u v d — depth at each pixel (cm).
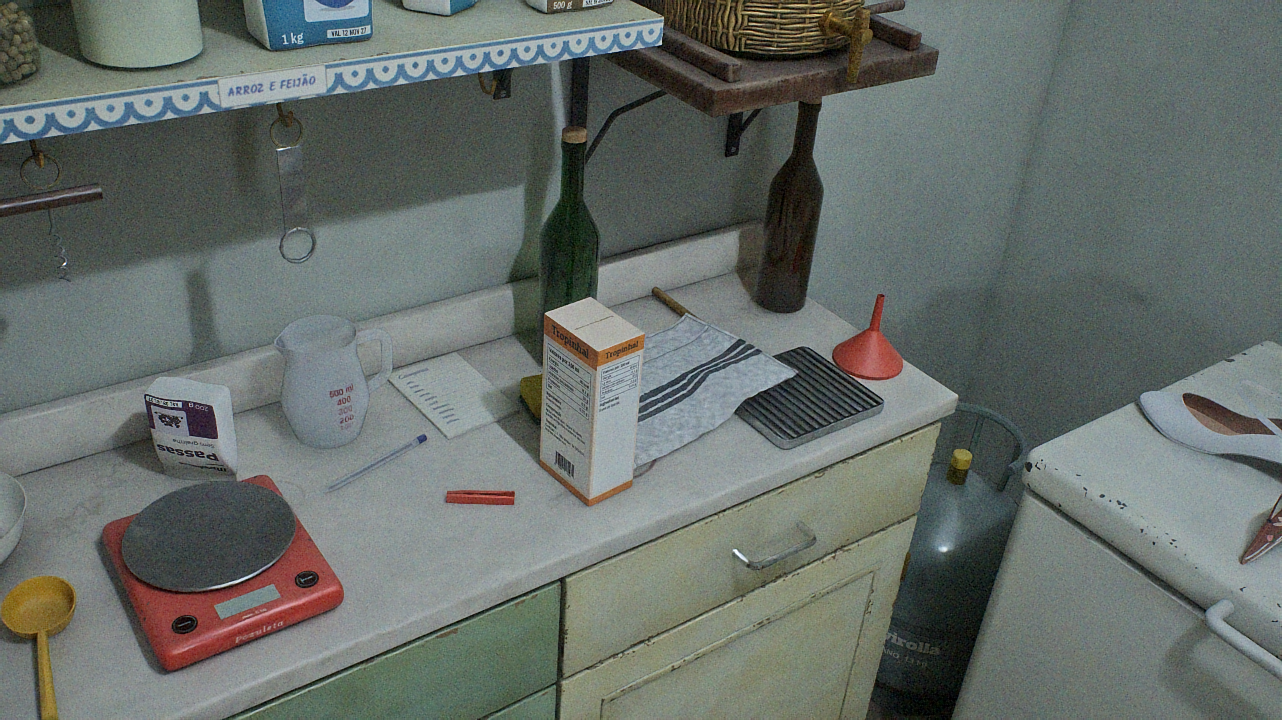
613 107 149.2
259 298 132.9
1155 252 193.5
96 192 95.3
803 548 138.8
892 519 155.9
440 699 118.9
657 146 156.7
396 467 129.6
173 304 127.1
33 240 115.2
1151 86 186.4
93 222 117.8
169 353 129.6
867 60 128.6
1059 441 148.2
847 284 196.0
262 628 105.5
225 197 124.7
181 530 112.3
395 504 124.3
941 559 195.1
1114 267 200.6
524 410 140.5
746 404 144.5
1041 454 145.8
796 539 144.1
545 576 119.0
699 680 146.9
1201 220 185.4
